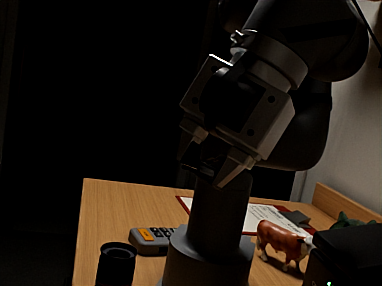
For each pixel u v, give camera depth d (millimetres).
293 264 790
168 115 3371
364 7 1210
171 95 3348
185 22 3235
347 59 400
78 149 4457
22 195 3443
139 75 3569
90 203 915
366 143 1117
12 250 2501
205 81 395
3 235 2673
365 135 1126
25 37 2517
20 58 2534
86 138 4258
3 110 2520
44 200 3423
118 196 999
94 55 4226
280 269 757
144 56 3478
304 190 1389
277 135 405
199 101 379
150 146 3490
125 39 3689
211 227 569
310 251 654
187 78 3230
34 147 5160
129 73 3662
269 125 368
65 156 5000
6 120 2548
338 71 409
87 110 4290
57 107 7696
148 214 914
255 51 376
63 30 7445
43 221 3004
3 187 2659
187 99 397
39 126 6595
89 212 861
